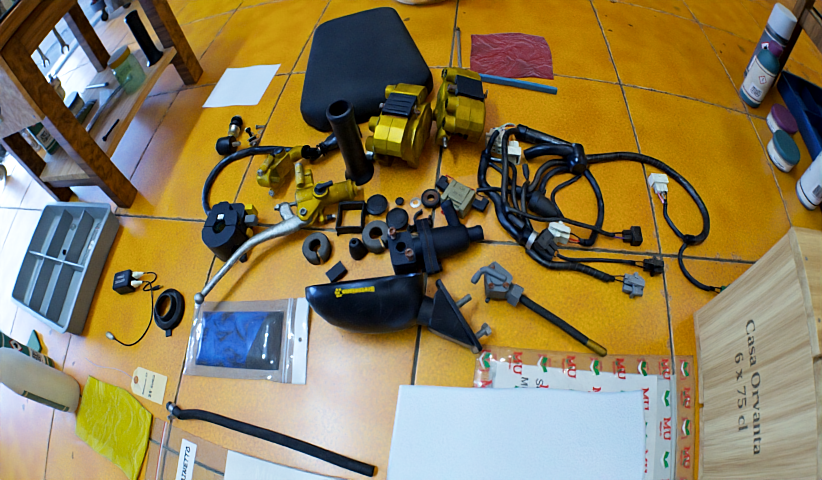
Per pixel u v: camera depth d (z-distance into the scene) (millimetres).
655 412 367
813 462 149
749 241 448
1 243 651
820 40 382
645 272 452
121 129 557
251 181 589
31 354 406
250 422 414
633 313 429
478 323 449
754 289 287
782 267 243
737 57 658
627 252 471
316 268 504
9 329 508
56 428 405
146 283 522
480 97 517
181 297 495
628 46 672
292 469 370
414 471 373
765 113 568
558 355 420
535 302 436
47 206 603
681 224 476
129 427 407
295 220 509
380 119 500
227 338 455
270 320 463
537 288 460
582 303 444
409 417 403
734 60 652
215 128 669
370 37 657
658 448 347
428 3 784
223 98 711
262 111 669
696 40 686
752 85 545
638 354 405
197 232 555
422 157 572
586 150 551
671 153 536
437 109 570
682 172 517
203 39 869
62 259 570
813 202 435
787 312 229
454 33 724
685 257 456
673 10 750
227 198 579
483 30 717
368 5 812
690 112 576
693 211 484
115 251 562
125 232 579
